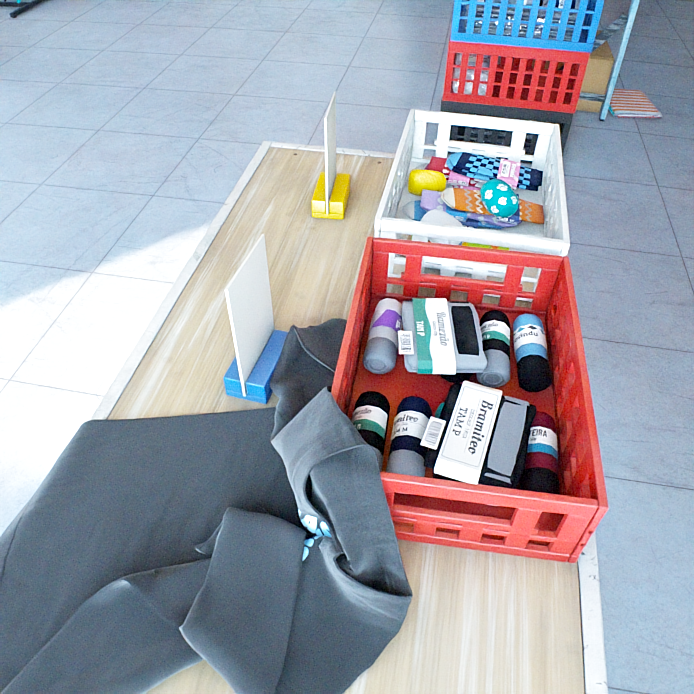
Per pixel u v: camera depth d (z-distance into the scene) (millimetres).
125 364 810
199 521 645
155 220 2049
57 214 2077
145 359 818
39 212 2086
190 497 665
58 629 562
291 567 580
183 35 3377
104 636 554
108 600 573
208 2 3831
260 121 2587
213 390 780
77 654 542
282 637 544
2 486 1314
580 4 1929
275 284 931
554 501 545
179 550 621
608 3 3919
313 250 993
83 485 674
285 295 913
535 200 1090
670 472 1351
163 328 861
